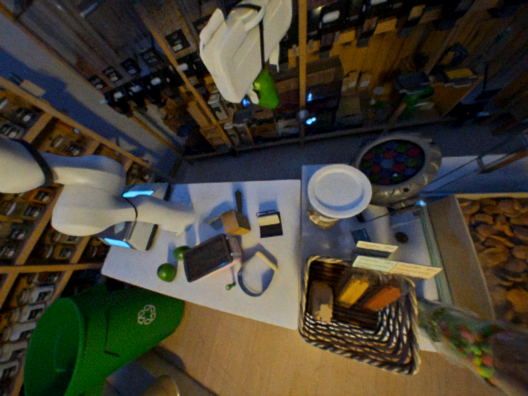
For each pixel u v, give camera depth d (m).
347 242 0.455
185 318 1.291
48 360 0.758
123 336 0.823
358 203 0.230
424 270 0.218
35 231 0.828
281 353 1.015
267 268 0.492
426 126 1.328
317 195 0.257
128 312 0.906
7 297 0.854
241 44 0.187
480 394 0.683
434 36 0.955
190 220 0.638
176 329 1.276
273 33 0.215
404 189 0.263
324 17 0.586
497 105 1.057
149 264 0.632
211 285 0.523
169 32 0.725
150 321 0.998
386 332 0.324
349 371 0.884
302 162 1.559
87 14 0.552
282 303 0.442
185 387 1.015
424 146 0.246
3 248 0.728
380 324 0.349
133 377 1.053
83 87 1.113
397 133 0.278
